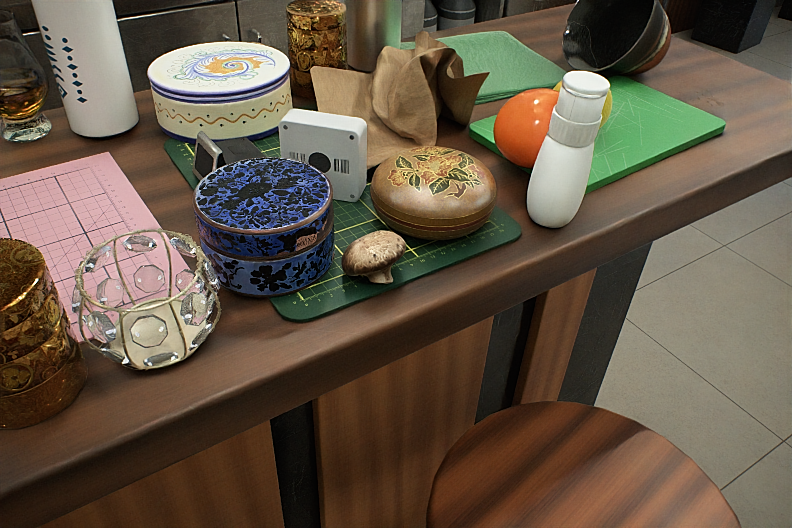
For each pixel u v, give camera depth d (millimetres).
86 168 595
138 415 389
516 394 1087
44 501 367
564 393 1219
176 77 625
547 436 748
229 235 435
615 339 1211
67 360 380
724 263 2244
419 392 883
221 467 733
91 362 420
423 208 495
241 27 1828
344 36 706
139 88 1765
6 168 596
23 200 552
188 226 537
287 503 893
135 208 549
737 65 853
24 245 361
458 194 501
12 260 351
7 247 358
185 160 612
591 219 566
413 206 496
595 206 582
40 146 628
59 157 614
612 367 1851
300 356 430
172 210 554
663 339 1946
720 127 692
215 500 761
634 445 742
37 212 540
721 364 1876
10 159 608
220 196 462
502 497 686
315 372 439
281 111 653
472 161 538
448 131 682
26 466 360
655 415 1724
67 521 644
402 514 1068
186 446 408
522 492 691
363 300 475
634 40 830
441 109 708
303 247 453
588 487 698
